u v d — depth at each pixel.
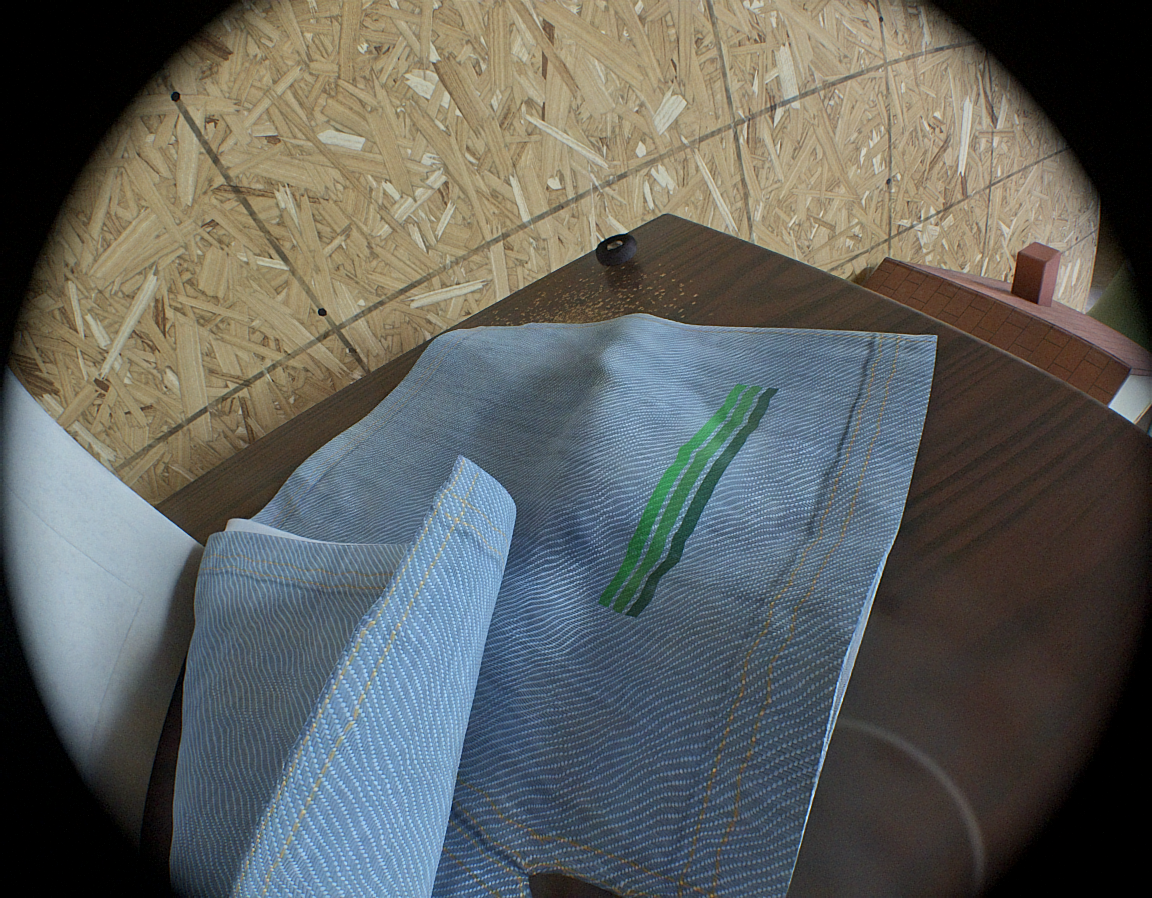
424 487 0.214
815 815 0.099
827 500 0.145
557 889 0.105
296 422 0.315
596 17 0.355
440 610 0.117
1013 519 0.124
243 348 0.398
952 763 0.095
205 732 0.142
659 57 0.388
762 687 0.102
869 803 0.097
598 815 0.109
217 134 0.309
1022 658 0.103
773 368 0.191
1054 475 0.127
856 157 0.511
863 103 0.475
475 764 0.126
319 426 0.298
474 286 0.445
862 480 0.145
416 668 0.109
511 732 0.128
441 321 0.452
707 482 0.156
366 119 0.342
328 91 0.322
